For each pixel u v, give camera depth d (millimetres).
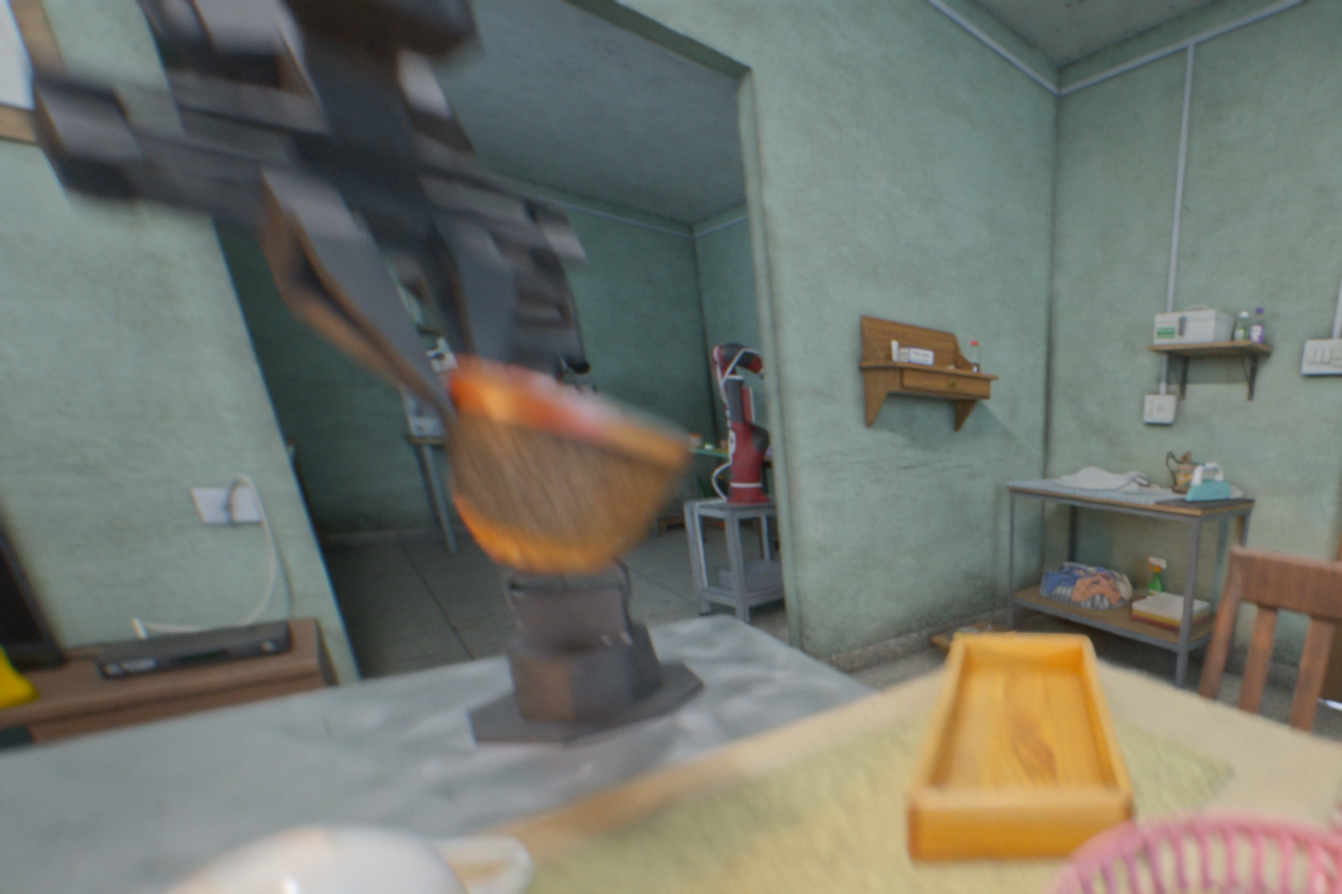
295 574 1288
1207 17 2229
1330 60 2012
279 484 1247
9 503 1031
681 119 3318
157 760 535
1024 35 2455
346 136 246
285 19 239
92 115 202
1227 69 2220
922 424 2482
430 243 278
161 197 224
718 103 3124
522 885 352
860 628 2452
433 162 269
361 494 4030
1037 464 3095
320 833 457
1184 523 2702
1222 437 2508
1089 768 488
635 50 2701
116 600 1129
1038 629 3112
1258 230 2260
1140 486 2658
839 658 2394
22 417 1024
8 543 928
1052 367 3002
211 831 453
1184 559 2737
